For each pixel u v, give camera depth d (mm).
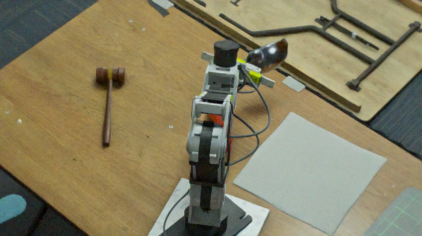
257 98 2674
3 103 2643
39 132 2578
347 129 2607
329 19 4371
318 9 4412
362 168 2520
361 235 2384
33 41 4267
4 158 2518
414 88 4130
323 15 4387
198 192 2222
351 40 4285
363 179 2496
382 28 4339
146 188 2464
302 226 2398
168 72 2731
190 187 2224
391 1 4458
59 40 2806
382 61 4204
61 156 2526
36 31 4309
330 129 2606
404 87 4112
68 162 2514
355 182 2490
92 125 2598
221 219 2295
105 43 2802
